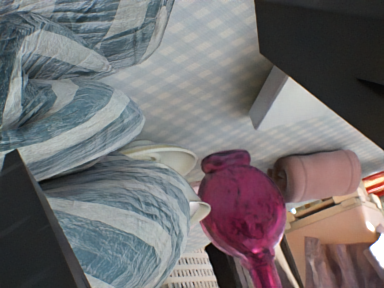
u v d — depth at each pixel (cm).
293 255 278.4
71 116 17.7
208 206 46.3
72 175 24.3
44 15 19.6
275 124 47.4
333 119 56.8
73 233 16.2
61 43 20.7
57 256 5.8
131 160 31.9
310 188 61.2
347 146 66.4
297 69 9.0
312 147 63.0
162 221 20.6
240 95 45.4
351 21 7.5
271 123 46.9
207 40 36.8
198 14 33.9
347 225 269.8
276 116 45.8
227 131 50.6
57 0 19.0
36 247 6.0
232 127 50.2
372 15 7.2
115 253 17.2
